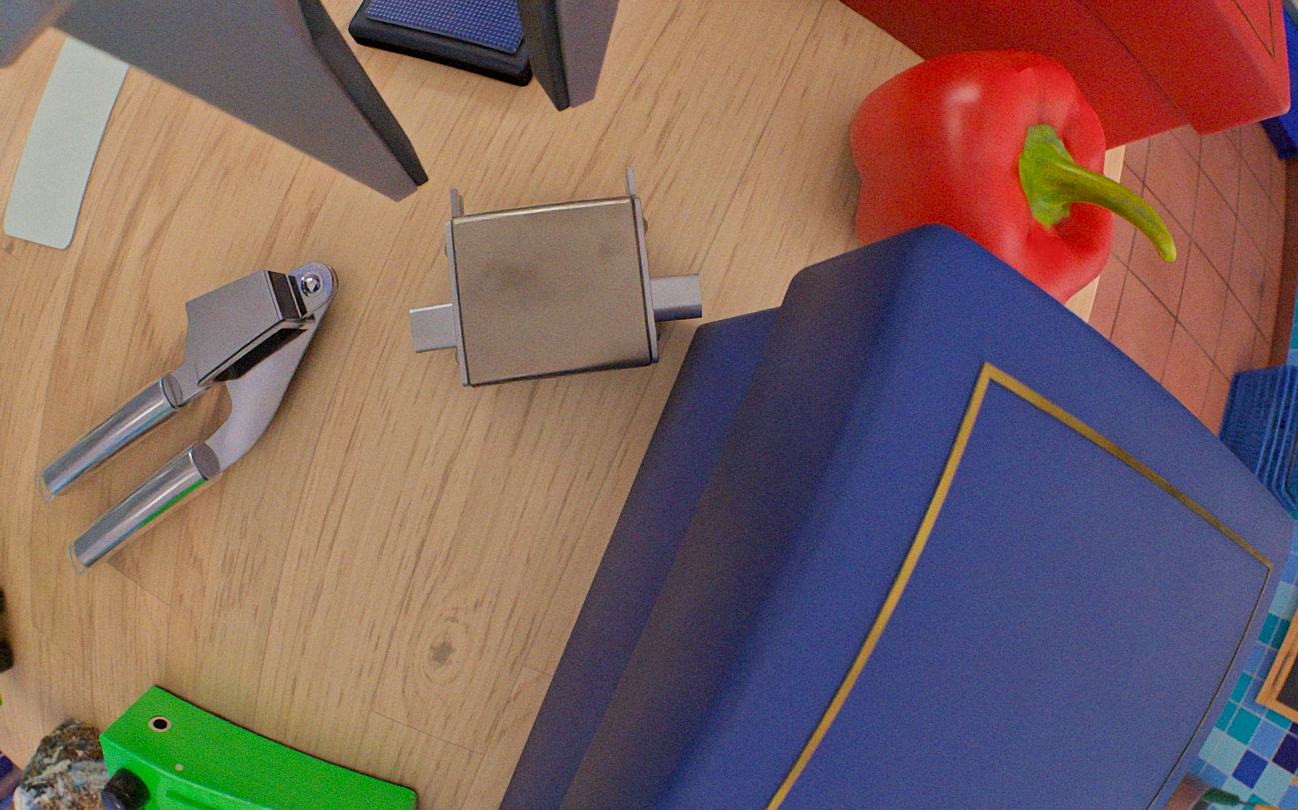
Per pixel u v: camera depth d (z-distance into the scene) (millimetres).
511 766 179
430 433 165
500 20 141
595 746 83
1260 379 1196
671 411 158
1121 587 58
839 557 51
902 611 53
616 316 140
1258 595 67
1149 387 56
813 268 76
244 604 160
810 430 58
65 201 132
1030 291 51
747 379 100
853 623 52
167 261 145
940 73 112
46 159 127
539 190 162
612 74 161
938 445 51
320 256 154
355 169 58
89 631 149
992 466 53
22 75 118
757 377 82
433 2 137
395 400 162
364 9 136
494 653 174
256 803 132
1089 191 110
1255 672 1044
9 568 139
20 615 141
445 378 164
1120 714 62
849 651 52
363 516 164
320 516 162
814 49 169
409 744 173
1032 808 61
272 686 164
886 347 50
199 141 142
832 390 56
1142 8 91
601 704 106
